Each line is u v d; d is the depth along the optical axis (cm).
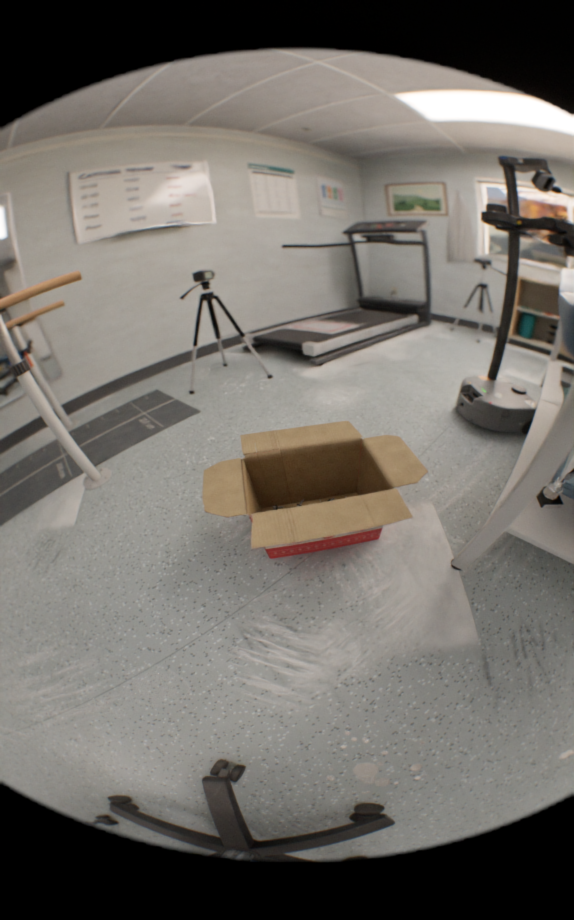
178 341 191.0
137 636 53.6
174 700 39.9
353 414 124.9
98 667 44.4
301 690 43.2
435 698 37.1
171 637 54.2
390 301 236.8
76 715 30.0
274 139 103.1
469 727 28.1
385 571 66.3
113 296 138.5
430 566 65.6
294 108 50.6
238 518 84.3
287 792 18.4
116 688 40.3
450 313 257.4
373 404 130.8
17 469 114.6
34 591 60.9
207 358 207.7
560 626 42.6
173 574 69.3
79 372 151.2
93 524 84.4
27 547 75.1
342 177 170.4
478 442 103.1
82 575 67.8
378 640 51.7
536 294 176.8
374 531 70.1
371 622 55.7
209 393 154.8
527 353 191.8
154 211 112.8
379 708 37.5
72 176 56.1
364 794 16.3
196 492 94.3
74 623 54.3
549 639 40.9
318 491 85.1
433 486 87.6
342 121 70.1
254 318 224.7
